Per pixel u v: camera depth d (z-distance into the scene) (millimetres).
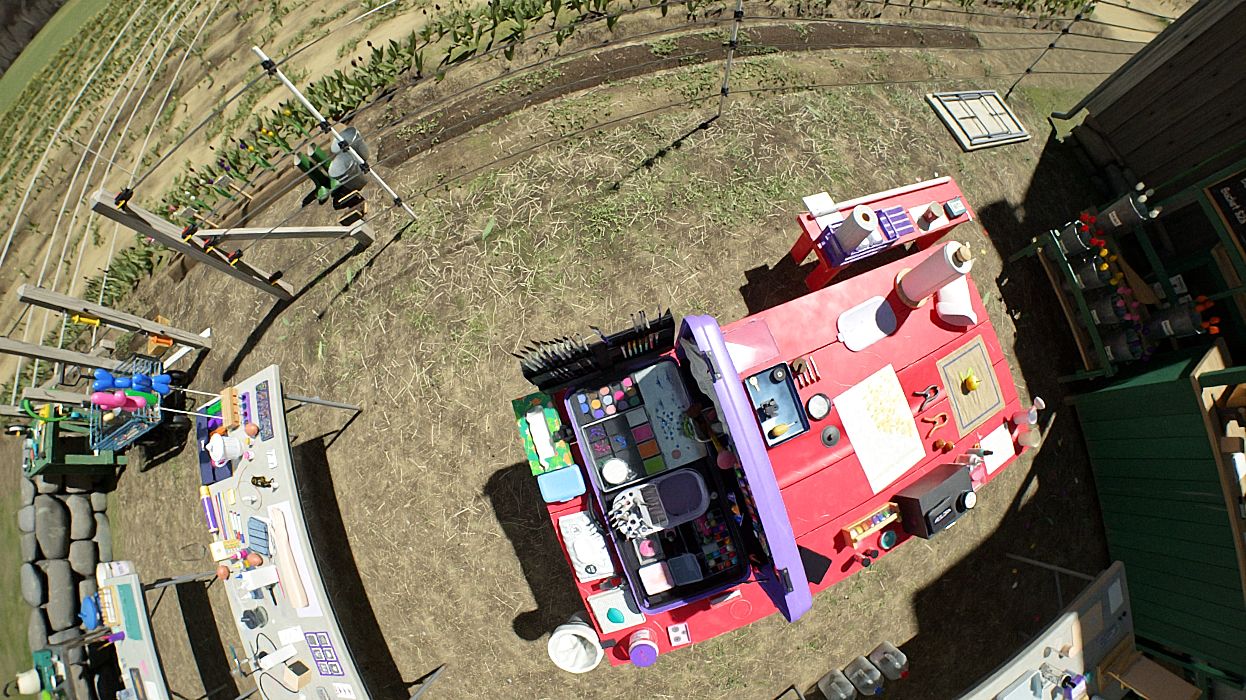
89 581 1595
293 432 2035
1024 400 1698
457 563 1803
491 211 2233
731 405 744
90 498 1919
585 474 1156
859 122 2220
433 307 2125
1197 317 885
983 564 1513
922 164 2116
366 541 1853
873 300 1190
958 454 1047
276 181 2418
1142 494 1089
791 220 2077
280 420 1290
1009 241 1938
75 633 1298
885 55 2292
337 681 1012
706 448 1068
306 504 1923
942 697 1333
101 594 1072
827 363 1168
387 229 2286
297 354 2154
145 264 2531
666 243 2096
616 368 1085
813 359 1174
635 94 2270
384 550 1837
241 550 1135
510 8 2658
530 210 2209
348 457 1972
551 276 2104
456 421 1972
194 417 2145
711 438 965
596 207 2165
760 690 1517
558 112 2278
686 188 2161
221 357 2232
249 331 2248
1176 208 1254
